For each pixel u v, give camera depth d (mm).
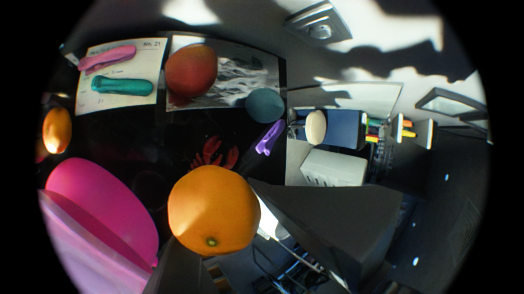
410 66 123
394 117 967
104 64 51
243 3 94
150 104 124
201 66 103
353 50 178
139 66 95
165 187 156
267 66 231
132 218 96
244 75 205
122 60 71
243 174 246
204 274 54
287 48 226
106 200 67
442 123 348
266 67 230
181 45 124
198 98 167
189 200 51
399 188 1854
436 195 819
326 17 93
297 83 498
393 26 59
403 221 1853
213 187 56
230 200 57
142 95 109
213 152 192
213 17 114
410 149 1772
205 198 52
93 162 71
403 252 1207
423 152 1470
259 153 262
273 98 183
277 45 216
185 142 168
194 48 94
